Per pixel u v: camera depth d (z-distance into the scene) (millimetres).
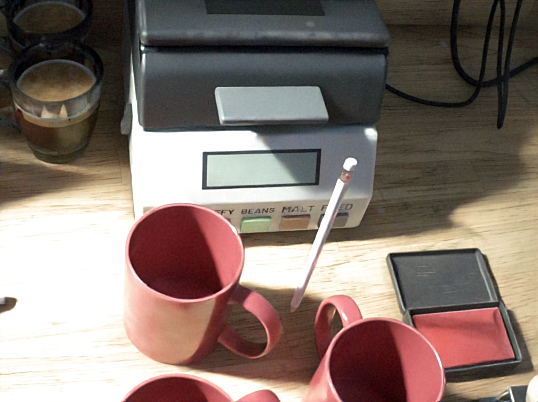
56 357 558
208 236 567
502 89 837
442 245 687
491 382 609
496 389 605
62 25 678
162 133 579
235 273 550
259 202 615
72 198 648
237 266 542
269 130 600
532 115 820
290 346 600
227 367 579
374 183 718
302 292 584
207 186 598
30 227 623
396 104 789
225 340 569
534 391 509
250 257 644
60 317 578
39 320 573
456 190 731
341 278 647
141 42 544
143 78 550
